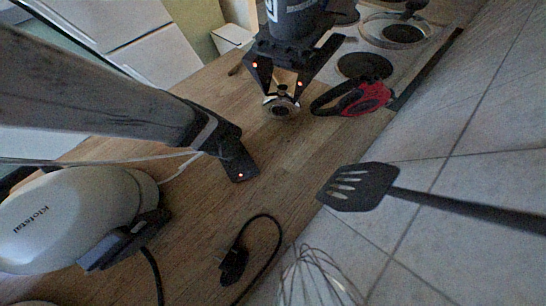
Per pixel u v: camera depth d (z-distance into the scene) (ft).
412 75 1.040
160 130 0.318
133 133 0.280
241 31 3.598
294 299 0.443
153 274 0.696
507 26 0.727
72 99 0.185
